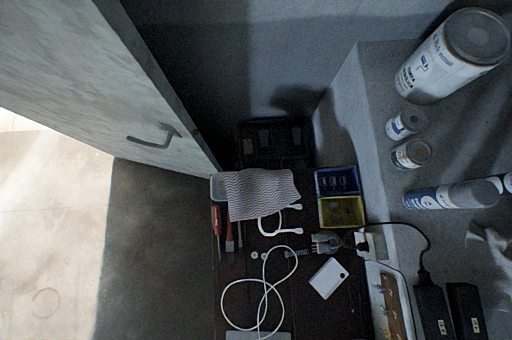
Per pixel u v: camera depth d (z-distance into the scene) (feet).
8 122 5.775
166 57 2.530
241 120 4.335
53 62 1.382
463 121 2.282
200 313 4.855
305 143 4.170
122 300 4.906
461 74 1.827
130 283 4.978
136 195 5.390
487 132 2.257
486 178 1.901
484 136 2.248
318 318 2.442
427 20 2.257
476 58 1.737
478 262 1.995
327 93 3.433
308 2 1.975
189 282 4.987
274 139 4.275
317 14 2.101
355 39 2.441
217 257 2.573
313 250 2.592
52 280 4.989
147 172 5.510
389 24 2.271
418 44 2.473
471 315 1.813
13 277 5.002
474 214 2.086
